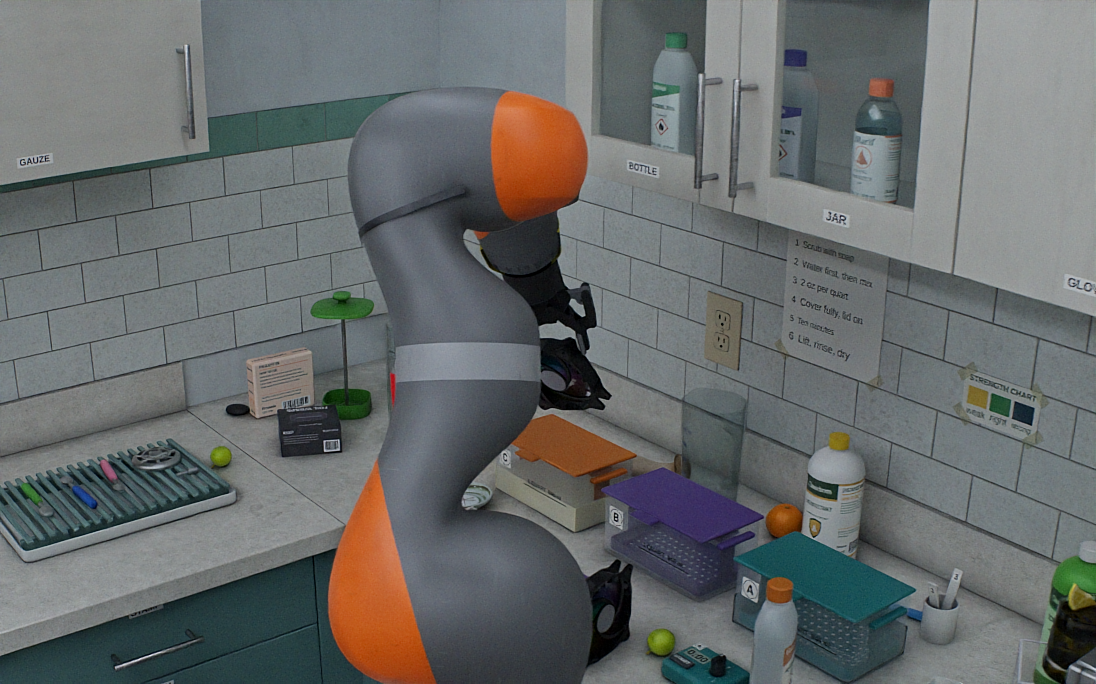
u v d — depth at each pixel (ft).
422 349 3.946
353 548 3.940
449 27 8.895
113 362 8.228
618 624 5.996
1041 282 4.574
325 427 7.894
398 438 3.964
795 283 6.907
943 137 4.771
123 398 8.303
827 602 5.628
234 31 8.085
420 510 3.885
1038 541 6.020
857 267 6.546
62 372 8.033
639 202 7.749
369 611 3.876
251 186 8.462
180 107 6.916
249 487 7.522
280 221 8.668
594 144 6.367
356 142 4.059
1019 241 4.610
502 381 3.927
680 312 7.682
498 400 3.924
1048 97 4.375
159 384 8.432
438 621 3.816
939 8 4.644
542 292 5.678
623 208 7.874
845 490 6.378
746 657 5.870
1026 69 4.418
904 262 6.311
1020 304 5.829
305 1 8.318
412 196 3.974
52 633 6.199
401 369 4.021
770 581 5.262
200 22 6.837
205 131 7.047
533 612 3.850
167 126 6.904
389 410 8.590
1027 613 6.110
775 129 5.457
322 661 7.428
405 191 3.975
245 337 8.763
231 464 7.814
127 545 6.860
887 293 6.438
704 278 7.458
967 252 4.804
